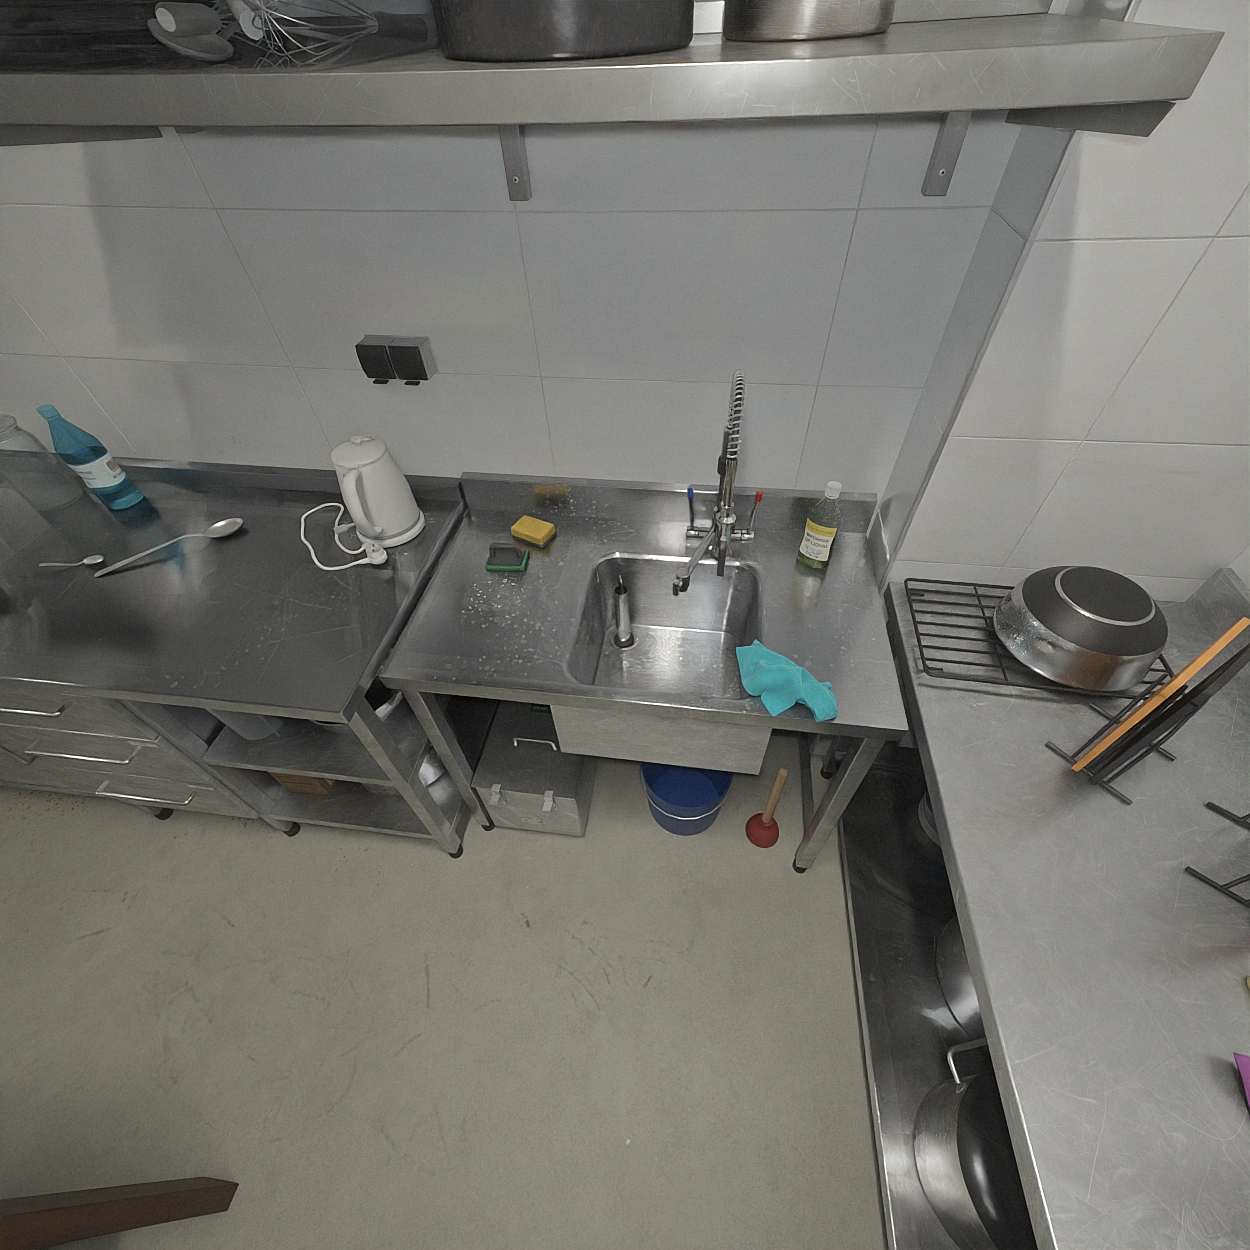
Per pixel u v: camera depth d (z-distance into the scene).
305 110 0.604
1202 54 0.492
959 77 0.518
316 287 1.189
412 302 1.182
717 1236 1.208
